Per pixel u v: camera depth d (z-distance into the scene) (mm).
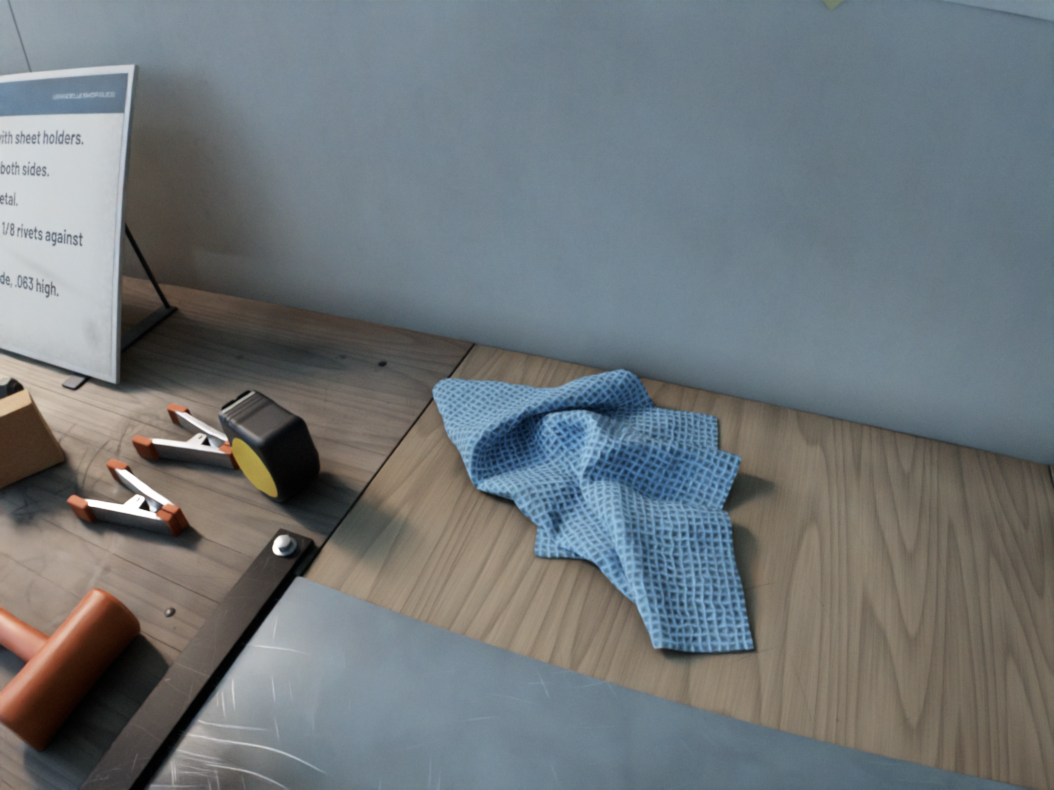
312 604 465
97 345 656
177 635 445
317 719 399
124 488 555
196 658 423
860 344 551
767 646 431
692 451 533
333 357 694
